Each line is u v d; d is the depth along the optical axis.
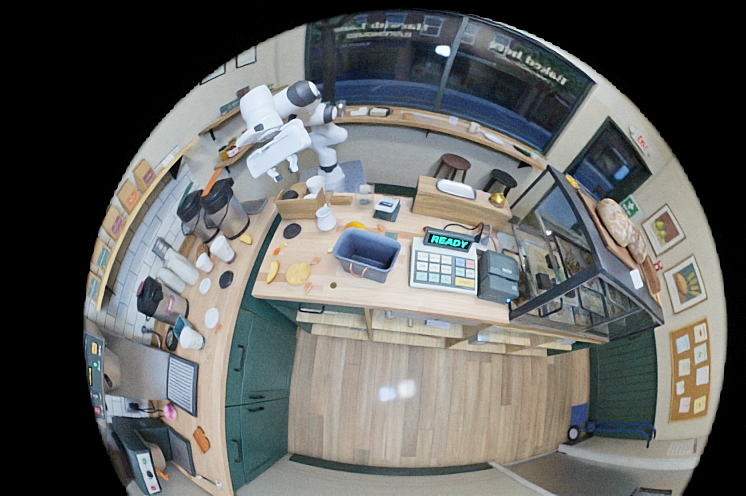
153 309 0.340
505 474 1.194
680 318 0.517
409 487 1.083
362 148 1.414
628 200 0.913
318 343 1.541
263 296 0.676
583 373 1.857
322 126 0.567
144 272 0.314
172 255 0.454
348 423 1.429
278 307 0.884
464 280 0.746
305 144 0.277
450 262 0.741
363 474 1.216
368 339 1.488
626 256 0.375
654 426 0.663
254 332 0.836
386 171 1.718
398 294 0.738
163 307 0.400
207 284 0.613
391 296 0.733
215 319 0.594
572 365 1.850
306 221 0.766
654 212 0.594
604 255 0.346
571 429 1.600
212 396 0.533
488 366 1.694
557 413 1.684
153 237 0.312
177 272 0.477
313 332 1.440
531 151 1.134
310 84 0.173
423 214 0.845
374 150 1.445
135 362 0.239
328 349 1.542
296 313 1.125
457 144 1.304
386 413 1.490
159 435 0.309
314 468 1.150
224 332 0.603
